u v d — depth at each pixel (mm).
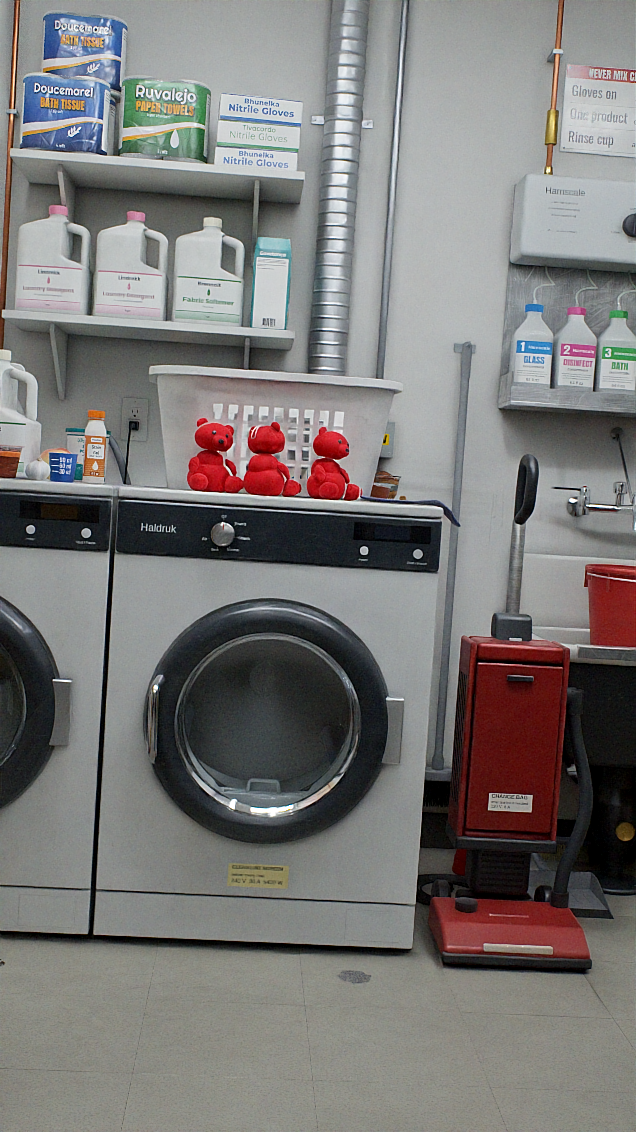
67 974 2504
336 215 3349
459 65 3447
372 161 3450
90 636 2632
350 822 2687
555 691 2828
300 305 3464
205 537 2627
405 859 2699
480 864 2878
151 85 3192
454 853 3532
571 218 3339
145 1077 2097
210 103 3259
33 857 2655
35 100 3145
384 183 3456
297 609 2618
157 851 2668
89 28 3263
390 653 2669
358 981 2559
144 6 3392
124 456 3464
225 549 2631
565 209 3336
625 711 3099
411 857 2699
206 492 2628
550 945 2695
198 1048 2216
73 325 3220
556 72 3394
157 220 3429
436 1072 2184
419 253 3473
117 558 2625
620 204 3343
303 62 3424
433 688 3551
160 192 3413
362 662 2622
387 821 2691
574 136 3472
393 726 2649
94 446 2841
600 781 3404
